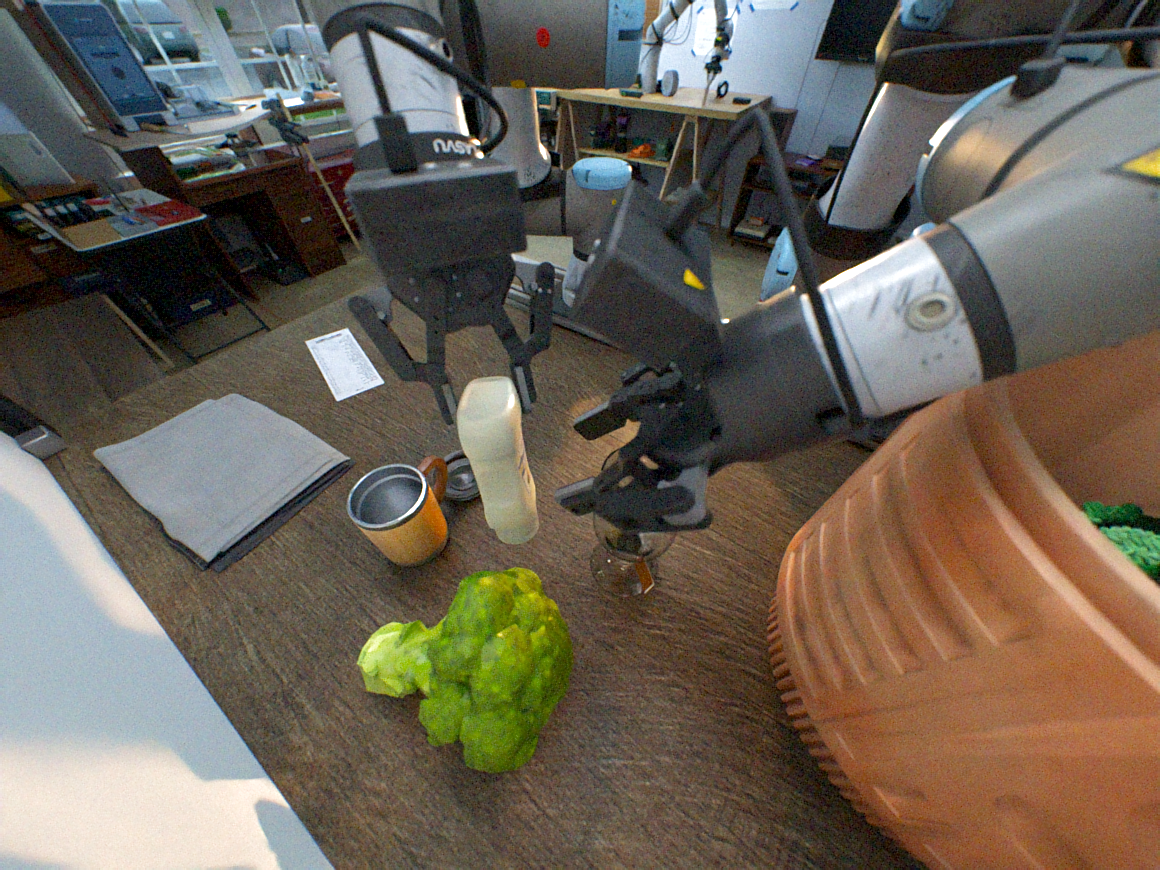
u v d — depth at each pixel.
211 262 2.496
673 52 2.853
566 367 0.644
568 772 0.308
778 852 0.281
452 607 0.254
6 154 1.831
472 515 0.459
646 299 0.135
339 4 0.178
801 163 2.581
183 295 2.239
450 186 0.149
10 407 0.486
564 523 0.453
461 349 0.674
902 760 0.207
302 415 0.565
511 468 0.276
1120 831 0.133
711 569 0.418
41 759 0.185
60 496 0.456
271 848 0.246
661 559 0.425
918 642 0.185
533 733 0.282
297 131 2.426
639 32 0.248
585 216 0.583
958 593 0.166
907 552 0.194
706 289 0.144
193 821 0.219
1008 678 0.150
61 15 1.658
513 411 0.263
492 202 0.157
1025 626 0.144
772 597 0.399
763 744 0.321
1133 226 0.104
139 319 2.349
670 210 0.165
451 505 0.468
